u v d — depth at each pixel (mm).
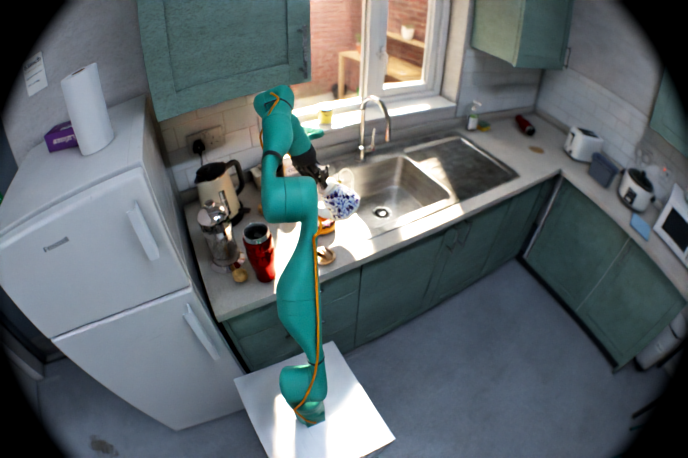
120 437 1256
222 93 837
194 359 1021
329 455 809
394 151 1635
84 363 749
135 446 1242
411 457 1355
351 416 908
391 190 1686
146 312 782
